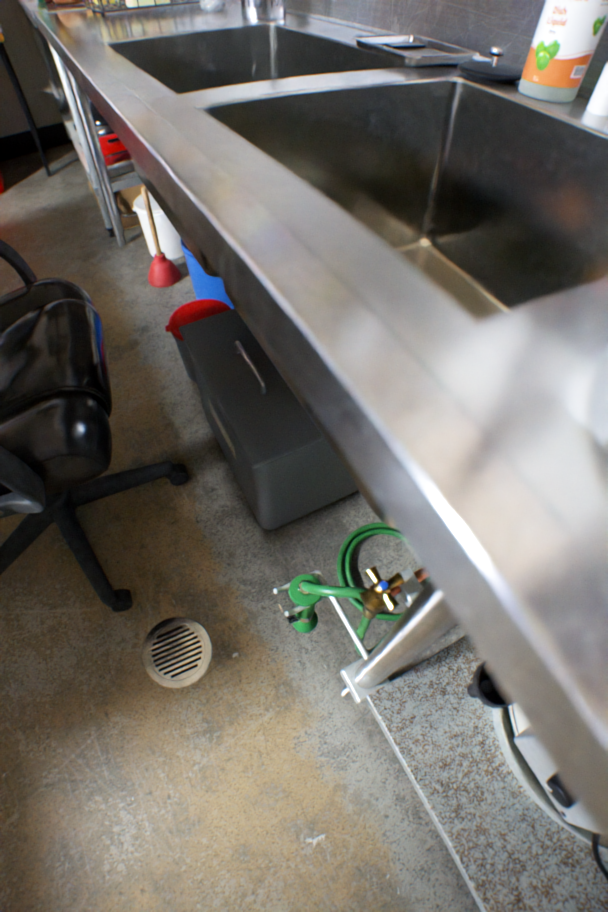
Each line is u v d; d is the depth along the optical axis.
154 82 0.571
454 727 0.619
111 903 0.683
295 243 0.263
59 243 2.014
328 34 0.814
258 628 0.991
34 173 2.626
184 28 0.913
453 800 0.559
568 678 0.123
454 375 0.204
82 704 0.885
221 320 1.089
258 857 0.724
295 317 0.223
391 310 0.232
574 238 0.534
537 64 0.495
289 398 0.937
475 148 0.614
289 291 0.234
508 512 0.157
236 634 0.983
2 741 0.833
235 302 0.653
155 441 1.298
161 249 1.820
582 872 0.504
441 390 0.192
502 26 0.618
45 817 0.756
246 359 0.954
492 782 0.570
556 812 0.540
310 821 0.759
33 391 0.680
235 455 1.046
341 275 0.251
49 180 2.527
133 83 0.575
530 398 0.196
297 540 1.116
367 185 0.671
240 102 0.496
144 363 1.488
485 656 0.167
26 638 0.966
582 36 0.456
